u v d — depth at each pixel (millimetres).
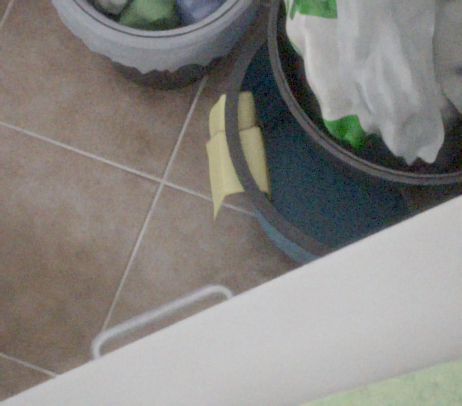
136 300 1657
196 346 785
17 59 1738
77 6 1432
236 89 1399
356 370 783
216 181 1444
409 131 1177
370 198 1693
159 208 1689
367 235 1681
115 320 1650
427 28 1229
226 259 1673
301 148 1709
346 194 1694
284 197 1692
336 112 1101
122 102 1725
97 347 864
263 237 1681
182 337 786
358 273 798
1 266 1665
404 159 1201
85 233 1678
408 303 794
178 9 1534
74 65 1737
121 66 1648
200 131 1717
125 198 1691
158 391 777
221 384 779
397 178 1149
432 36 1238
